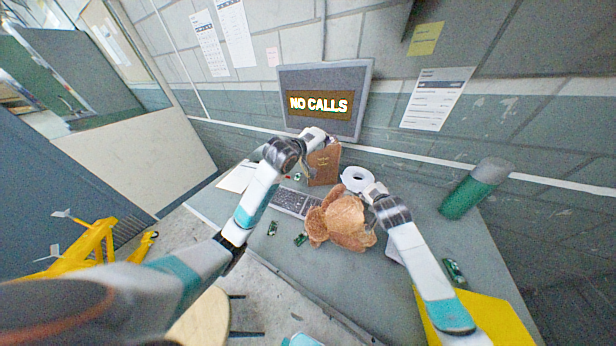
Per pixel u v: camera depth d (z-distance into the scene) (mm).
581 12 321
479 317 321
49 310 77
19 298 77
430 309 266
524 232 628
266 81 828
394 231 321
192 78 1151
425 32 444
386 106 609
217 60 915
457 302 251
